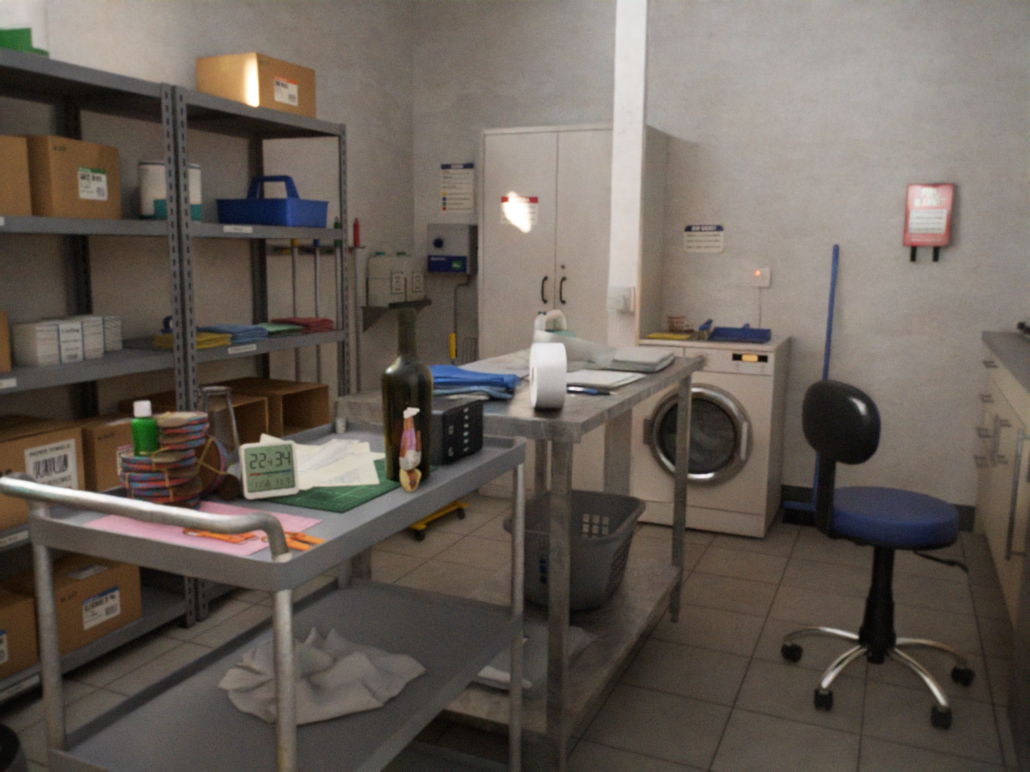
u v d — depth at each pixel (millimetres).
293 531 1230
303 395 3573
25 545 2839
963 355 3897
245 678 1504
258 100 3131
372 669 1504
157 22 3171
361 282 4489
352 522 1277
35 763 2131
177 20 3255
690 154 4257
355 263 4251
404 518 1305
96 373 2480
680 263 4349
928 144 3839
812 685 2559
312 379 4172
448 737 2265
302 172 3989
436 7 4688
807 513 3989
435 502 1391
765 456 3762
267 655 1590
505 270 4242
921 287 3928
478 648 1657
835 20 3920
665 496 3968
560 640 1876
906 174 3890
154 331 3265
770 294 4195
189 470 1254
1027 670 2061
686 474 2899
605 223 4009
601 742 2251
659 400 3920
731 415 3753
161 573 3096
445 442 1591
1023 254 3751
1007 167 3731
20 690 2328
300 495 1401
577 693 2096
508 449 1654
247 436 3243
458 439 1632
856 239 4009
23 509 2342
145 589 2951
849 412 2274
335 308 4300
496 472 1600
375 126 4500
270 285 3845
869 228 3980
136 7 3081
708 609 3091
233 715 1411
